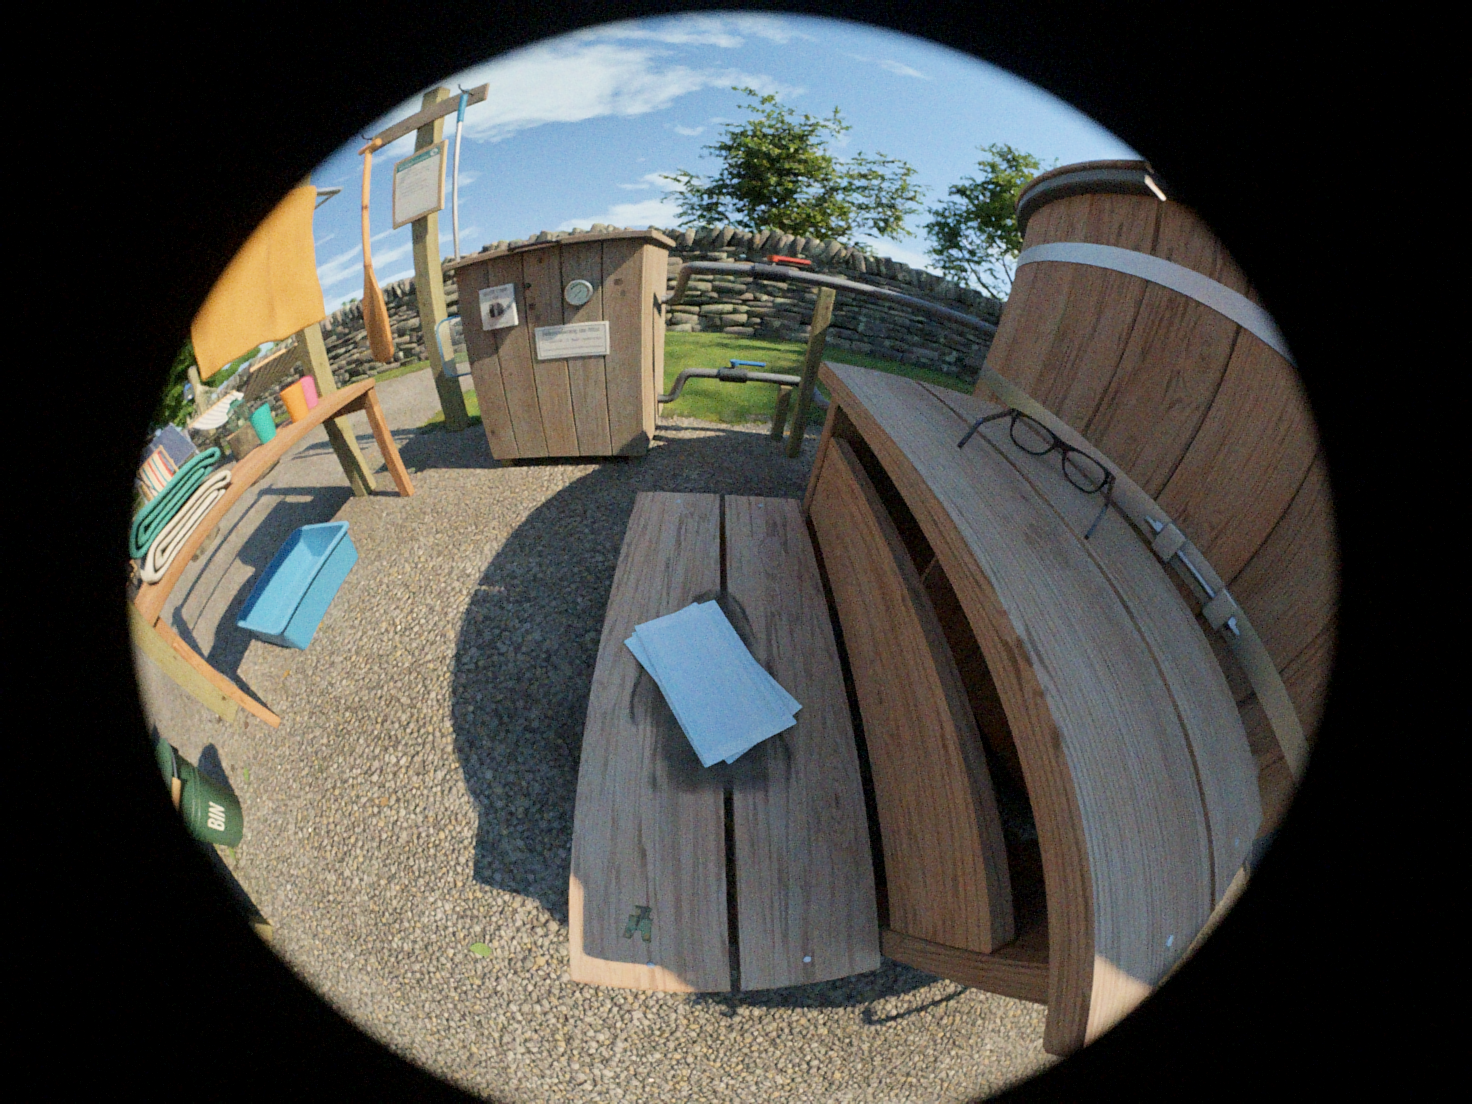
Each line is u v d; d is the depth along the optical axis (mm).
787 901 234
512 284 607
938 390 426
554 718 563
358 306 1774
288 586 603
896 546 329
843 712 368
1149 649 142
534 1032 167
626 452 1060
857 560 396
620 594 448
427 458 1110
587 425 976
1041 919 114
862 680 364
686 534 533
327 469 1077
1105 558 200
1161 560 237
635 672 380
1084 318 260
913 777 245
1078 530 220
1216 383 109
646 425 1025
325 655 528
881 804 284
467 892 325
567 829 440
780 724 346
